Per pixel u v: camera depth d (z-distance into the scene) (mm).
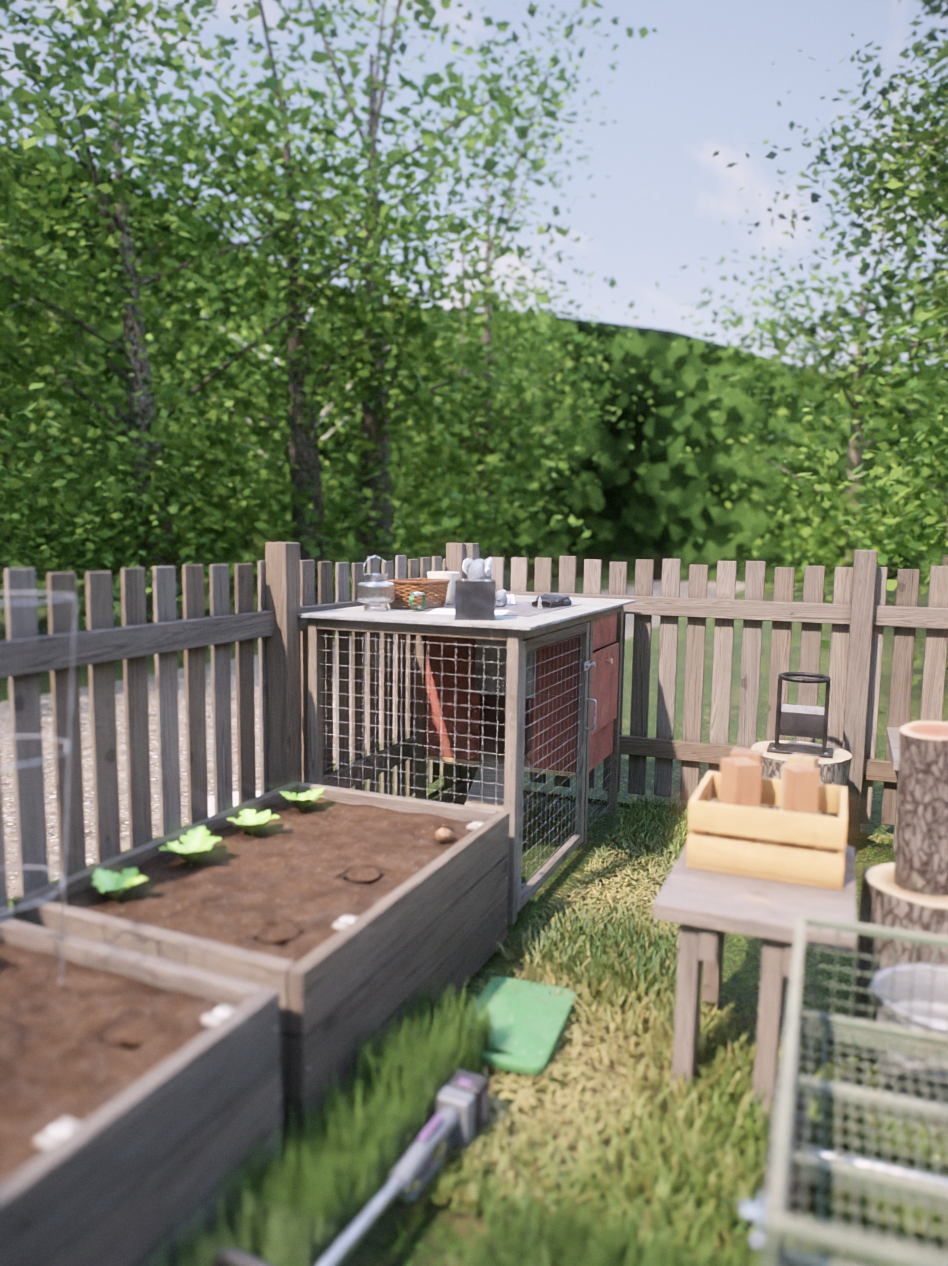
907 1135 1803
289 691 3051
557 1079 2103
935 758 2126
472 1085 1840
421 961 2200
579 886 3209
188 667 2702
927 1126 1838
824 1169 1341
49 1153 1177
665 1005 2347
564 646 3629
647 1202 1703
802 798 2105
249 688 2987
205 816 2812
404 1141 1710
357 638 3632
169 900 2120
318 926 1988
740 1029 2328
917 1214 1581
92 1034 1535
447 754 3889
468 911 2469
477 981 2575
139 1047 1503
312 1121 1761
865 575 3669
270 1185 1575
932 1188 1289
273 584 3019
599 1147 1762
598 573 4213
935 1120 1473
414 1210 1676
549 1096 1974
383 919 1999
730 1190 1642
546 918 2914
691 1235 1547
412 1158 1634
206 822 2588
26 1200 1118
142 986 1706
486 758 3885
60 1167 1168
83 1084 1387
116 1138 1263
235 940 1915
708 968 2401
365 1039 1950
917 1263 890
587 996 2381
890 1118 1840
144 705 2537
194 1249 1390
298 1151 1545
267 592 3032
